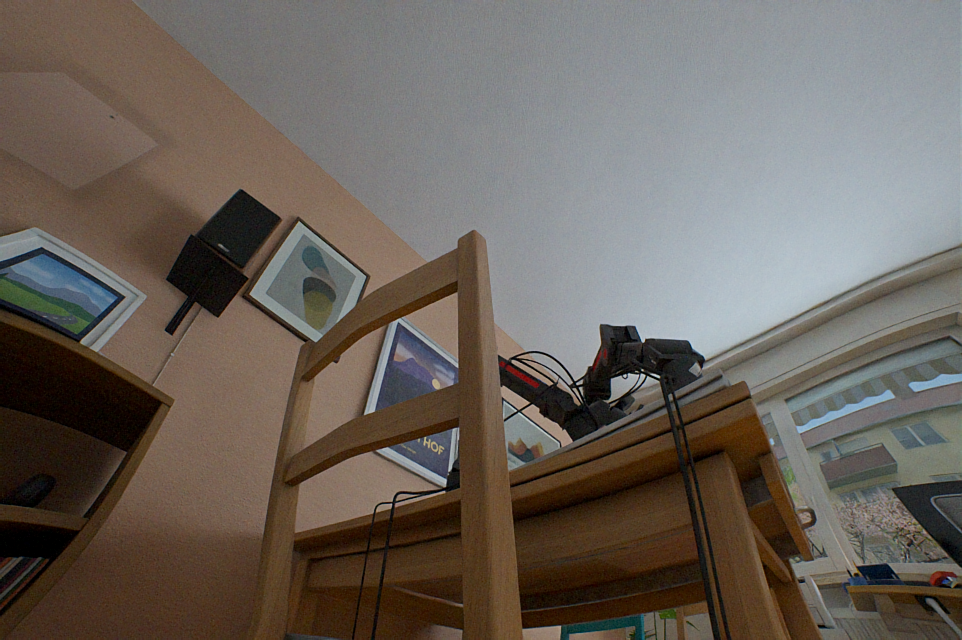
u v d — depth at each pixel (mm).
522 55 1624
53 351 588
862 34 1433
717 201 2052
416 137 1928
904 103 1594
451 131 1903
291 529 488
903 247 2109
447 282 475
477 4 1470
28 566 486
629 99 1726
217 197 1441
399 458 1641
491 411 360
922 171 1796
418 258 2407
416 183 2109
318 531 971
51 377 648
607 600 1041
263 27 1521
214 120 1559
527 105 1793
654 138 1850
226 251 1112
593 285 2528
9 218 887
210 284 1165
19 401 720
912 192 1872
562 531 629
